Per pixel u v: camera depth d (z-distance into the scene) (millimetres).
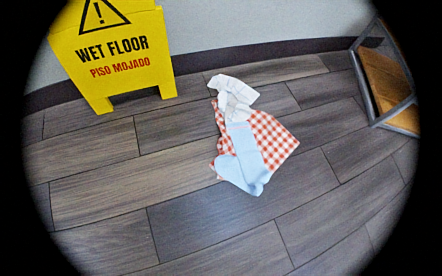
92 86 468
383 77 754
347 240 483
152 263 410
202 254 435
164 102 617
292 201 521
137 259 409
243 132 592
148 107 601
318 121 662
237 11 516
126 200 468
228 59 686
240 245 454
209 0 456
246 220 484
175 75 665
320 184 554
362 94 755
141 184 492
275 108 663
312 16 621
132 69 477
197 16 489
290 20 611
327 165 586
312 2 560
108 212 448
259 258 444
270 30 628
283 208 509
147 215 461
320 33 725
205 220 472
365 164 606
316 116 671
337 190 551
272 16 572
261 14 552
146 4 356
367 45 922
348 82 787
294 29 659
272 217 495
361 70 847
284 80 732
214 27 543
